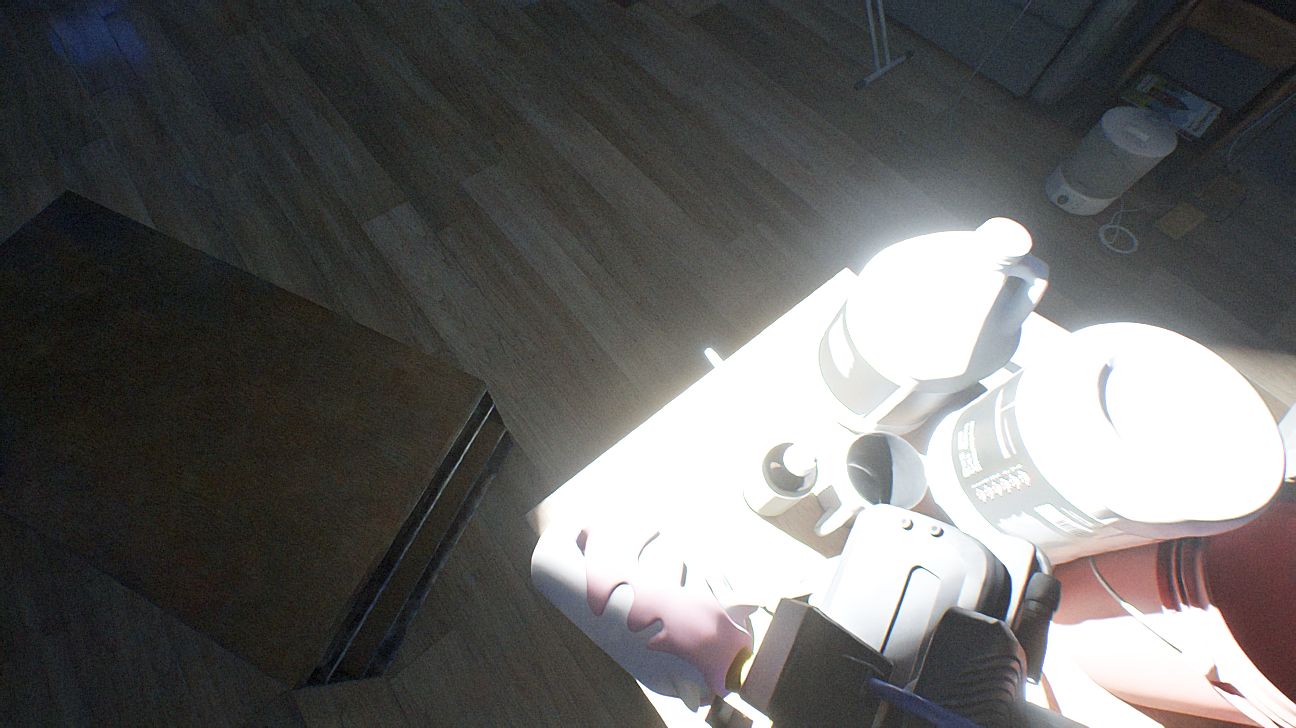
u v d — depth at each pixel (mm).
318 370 1210
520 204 2001
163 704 1300
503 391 1668
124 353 1224
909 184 2062
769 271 1878
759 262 1894
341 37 2422
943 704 183
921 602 266
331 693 1313
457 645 1361
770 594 333
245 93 2252
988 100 2275
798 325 774
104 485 1092
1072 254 1921
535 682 1327
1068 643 584
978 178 2079
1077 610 568
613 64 2355
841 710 212
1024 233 476
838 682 209
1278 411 1662
